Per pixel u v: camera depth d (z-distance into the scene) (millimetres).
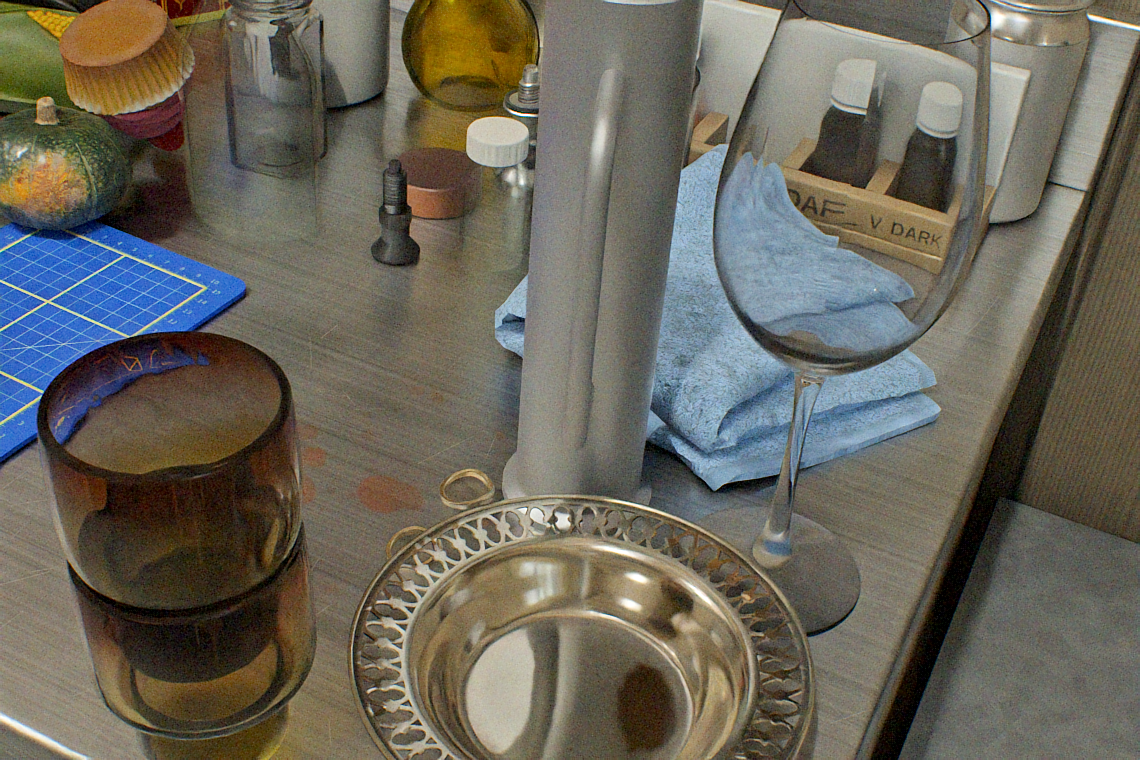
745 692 462
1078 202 797
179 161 773
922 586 542
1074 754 785
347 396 614
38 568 520
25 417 585
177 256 690
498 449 591
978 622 863
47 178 671
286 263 697
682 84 453
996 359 667
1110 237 835
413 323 662
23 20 772
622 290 489
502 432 601
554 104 458
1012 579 895
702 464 576
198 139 794
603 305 492
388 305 673
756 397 602
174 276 676
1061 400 905
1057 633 859
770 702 490
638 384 521
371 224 731
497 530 512
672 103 454
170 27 716
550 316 502
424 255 710
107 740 460
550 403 523
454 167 749
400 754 463
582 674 491
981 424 625
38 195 672
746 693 461
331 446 586
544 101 464
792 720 484
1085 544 926
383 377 627
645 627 506
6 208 679
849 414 619
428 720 444
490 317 670
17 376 606
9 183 671
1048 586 892
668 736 470
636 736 471
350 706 478
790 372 610
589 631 506
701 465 576
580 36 438
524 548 509
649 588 507
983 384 650
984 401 639
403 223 692
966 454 608
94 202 688
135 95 708
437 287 688
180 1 905
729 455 583
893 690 779
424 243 720
